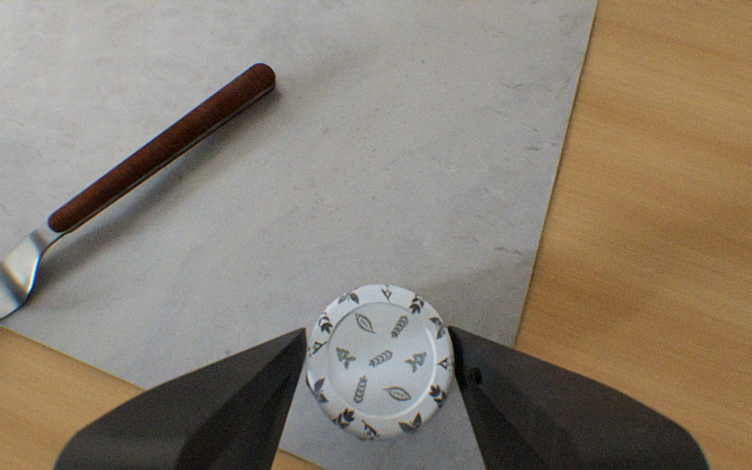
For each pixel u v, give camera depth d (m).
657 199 0.201
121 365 0.165
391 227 0.190
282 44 0.227
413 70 0.223
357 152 0.204
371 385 0.118
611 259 0.189
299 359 0.132
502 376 0.093
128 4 0.234
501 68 0.226
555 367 0.095
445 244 0.188
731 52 0.237
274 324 0.173
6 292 0.172
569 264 0.188
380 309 0.126
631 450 0.064
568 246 0.191
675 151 0.212
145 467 0.063
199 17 0.232
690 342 0.177
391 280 0.181
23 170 0.194
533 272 0.186
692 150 0.212
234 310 0.174
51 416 0.159
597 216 0.197
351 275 0.181
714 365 0.174
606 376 0.171
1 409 0.159
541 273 0.186
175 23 0.230
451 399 0.165
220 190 0.194
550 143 0.210
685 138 0.215
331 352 0.121
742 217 0.199
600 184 0.203
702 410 0.167
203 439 0.071
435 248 0.187
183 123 0.189
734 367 0.174
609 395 0.079
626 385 0.170
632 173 0.206
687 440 0.065
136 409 0.076
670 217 0.198
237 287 0.178
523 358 0.103
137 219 0.187
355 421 0.114
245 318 0.173
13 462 0.153
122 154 0.199
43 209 0.188
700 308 0.183
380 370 0.120
